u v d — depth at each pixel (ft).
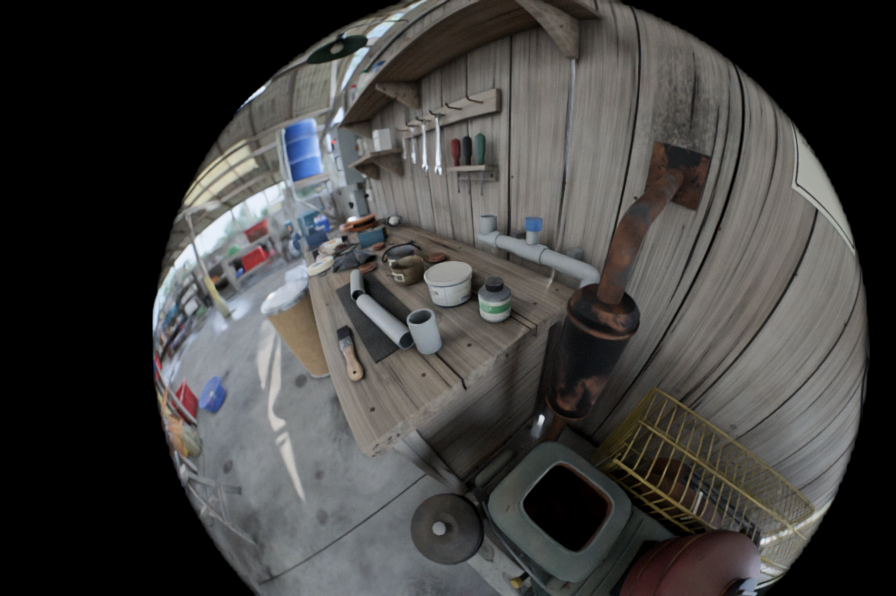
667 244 1.235
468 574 2.159
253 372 4.347
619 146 1.071
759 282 0.869
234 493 1.902
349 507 2.622
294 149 4.761
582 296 0.945
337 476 2.956
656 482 1.332
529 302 1.823
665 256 1.288
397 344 1.334
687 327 1.403
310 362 4.097
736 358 1.205
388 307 1.742
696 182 0.876
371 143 3.236
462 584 2.042
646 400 1.750
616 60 0.637
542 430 3.517
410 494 2.950
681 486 1.212
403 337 1.465
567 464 1.075
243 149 3.741
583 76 0.853
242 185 6.768
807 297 0.616
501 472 1.583
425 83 1.599
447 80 1.438
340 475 2.981
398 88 1.541
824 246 0.380
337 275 2.296
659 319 1.554
